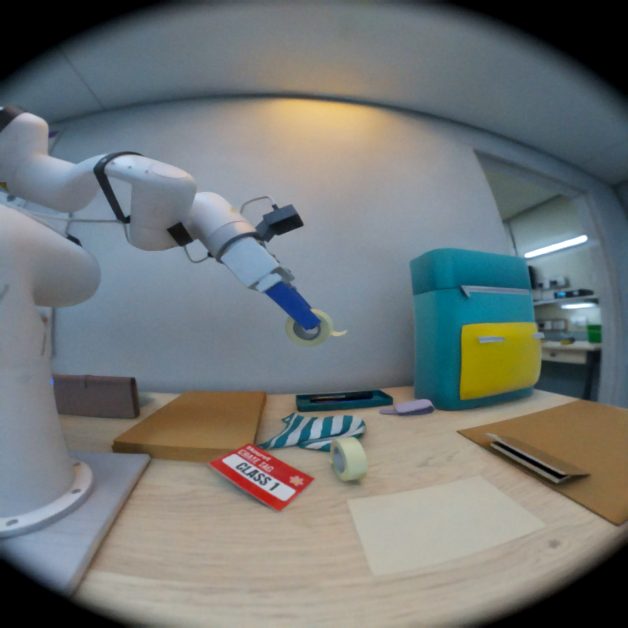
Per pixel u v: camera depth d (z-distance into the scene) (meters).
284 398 0.518
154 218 0.233
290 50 0.422
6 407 0.099
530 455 0.163
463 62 0.402
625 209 0.815
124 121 0.562
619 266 0.756
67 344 0.511
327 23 0.320
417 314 0.467
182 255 0.559
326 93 0.622
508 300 0.391
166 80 0.489
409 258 0.616
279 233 0.311
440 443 0.260
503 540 0.090
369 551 0.104
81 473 0.149
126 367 0.527
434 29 0.301
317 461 0.243
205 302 0.558
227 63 0.458
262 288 0.257
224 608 0.058
